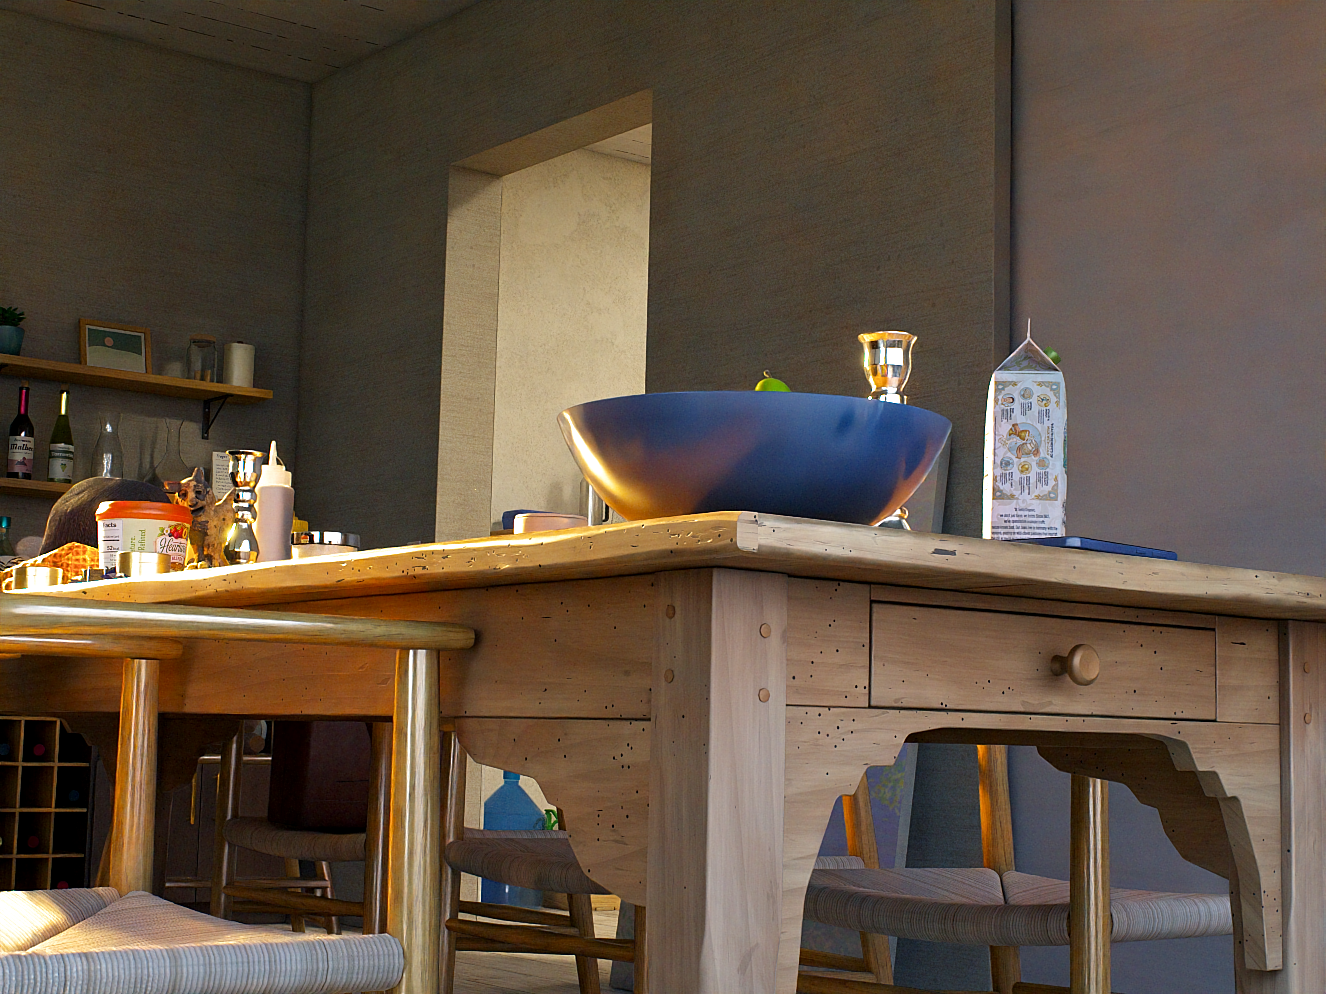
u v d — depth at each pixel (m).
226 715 3.522
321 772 3.505
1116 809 4.226
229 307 6.992
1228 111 4.167
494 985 5.051
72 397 6.621
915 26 4.822
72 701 2.283
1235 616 1.790
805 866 1.448
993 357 4.526
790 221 5.116
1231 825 1.776
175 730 3.681
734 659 1.408
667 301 5.488
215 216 6.986
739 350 5.227
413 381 6.508
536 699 1.566
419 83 6.656
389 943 1.571
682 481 1.447
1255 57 4.126
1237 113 4.149
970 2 4.685
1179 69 4.277
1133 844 4.183
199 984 1.480
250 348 6.858
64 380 6.571
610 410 1.455
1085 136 4.465
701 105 5.450
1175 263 4.237
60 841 6.258
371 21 6.610
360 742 3.557
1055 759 2.057
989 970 4.367
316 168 7.174
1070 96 4.510
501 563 1.498
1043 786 4.386
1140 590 1.531
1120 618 1.681
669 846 1.413
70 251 6.656
